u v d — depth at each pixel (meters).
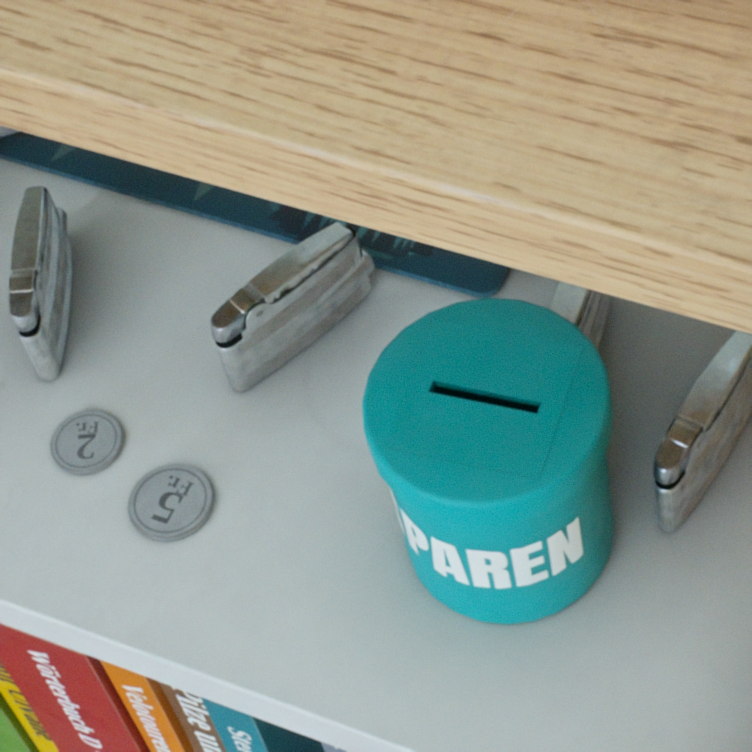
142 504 0.777
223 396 0.801
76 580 0.766
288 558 0.759
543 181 0.415
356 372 0.799
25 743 1.068
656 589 0.731
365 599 0.745
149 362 0.815
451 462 0.667
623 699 0.711
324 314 0.801
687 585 0.731
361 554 0.755
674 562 0.736
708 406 0.718
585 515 0.696
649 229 0.405
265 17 0.449
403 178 0.421
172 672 0.748
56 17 0.458
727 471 0.753
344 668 0.732
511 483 0.660
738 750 0.695
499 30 0.438
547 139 0.420
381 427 0.678
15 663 0.949
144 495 0.779
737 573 0.730
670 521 0.734
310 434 0.786
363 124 0.429
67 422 0.802
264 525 0.768
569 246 0.416
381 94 0.433
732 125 0.416
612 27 0.434
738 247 0.400
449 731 0.713
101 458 0.791
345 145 0.427
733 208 0.405
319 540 0.761
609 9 0.437
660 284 0.413
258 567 0.758
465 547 0.689
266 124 0.433
